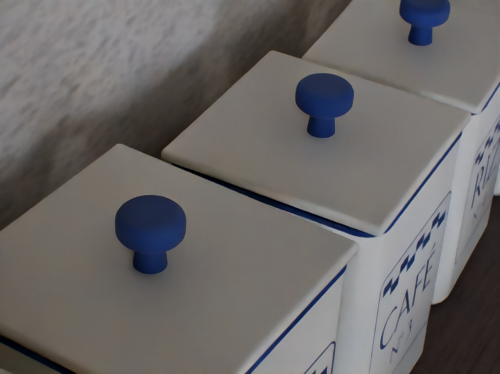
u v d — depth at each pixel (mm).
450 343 713
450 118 612
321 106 576
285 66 642
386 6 728
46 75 549
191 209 521
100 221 511
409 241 593
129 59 607
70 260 492
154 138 656
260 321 470
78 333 460
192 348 457
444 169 609
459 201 691
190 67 665
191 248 501
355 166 577
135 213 477
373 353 600
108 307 472
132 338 459
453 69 677
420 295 649
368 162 580
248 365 454
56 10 540
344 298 572
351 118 608
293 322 480
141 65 619
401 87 663
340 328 582
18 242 499
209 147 583
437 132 602
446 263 716
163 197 486
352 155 583
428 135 600
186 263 494
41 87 549
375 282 568
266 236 509
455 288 750
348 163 578
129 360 450
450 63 682
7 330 461
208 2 659
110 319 467
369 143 592
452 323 726
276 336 467
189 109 680
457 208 694
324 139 593
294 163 576
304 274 492
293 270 494
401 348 649
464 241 731
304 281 489
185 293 480
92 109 592
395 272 589
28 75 537
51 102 559
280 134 594
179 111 671
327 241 509
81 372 448
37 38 534
